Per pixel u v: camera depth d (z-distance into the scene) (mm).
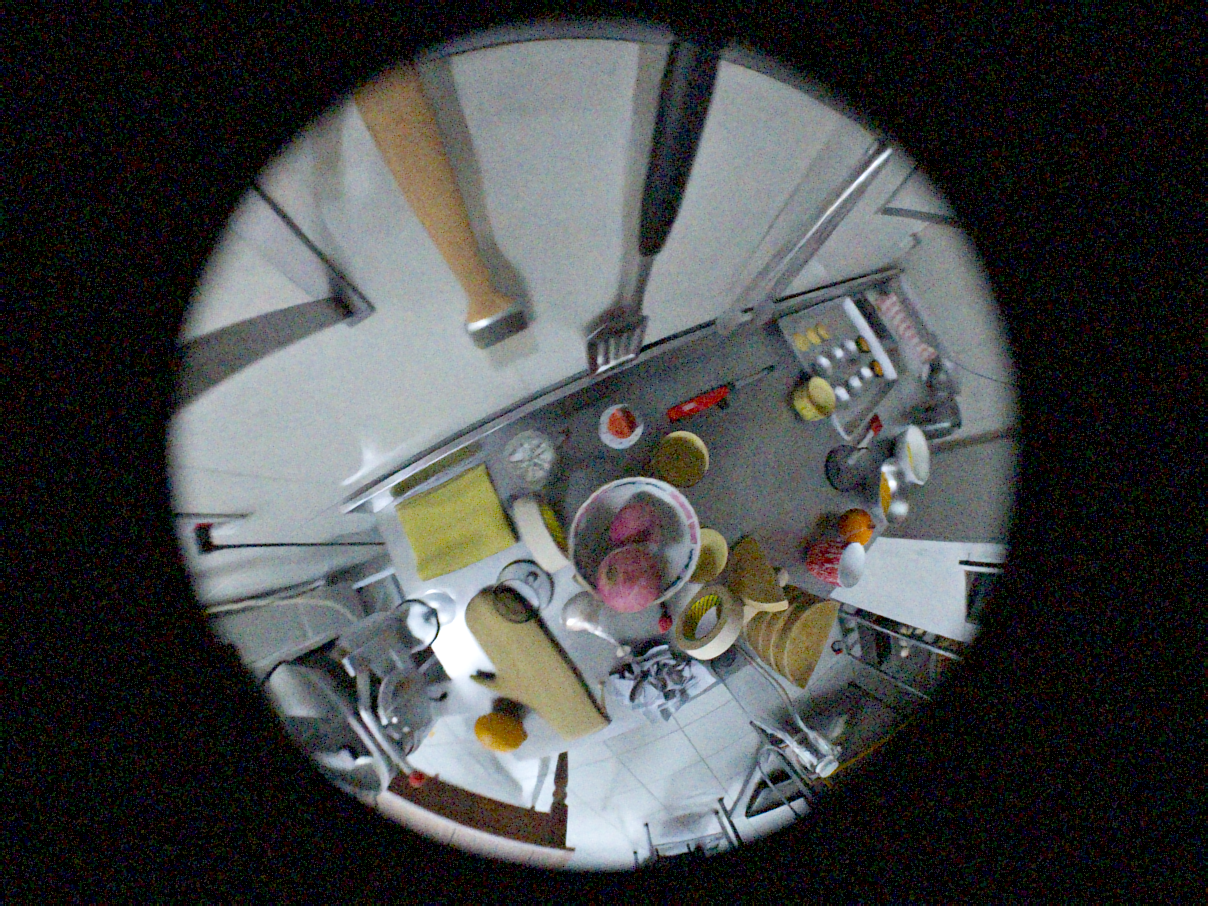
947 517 408
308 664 263
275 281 61
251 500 158
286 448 152
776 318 451
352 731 325
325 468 220
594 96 62
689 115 54
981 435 429
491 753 882
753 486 407
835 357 473
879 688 913
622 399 433
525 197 106
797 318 469
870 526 313
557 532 366
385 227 81
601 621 356
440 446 352
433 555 358
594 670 336
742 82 55
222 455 95
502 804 390
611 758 907
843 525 359
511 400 340
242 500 146
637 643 348
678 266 224
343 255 78
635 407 430
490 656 323
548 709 303
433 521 375
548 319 224
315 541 393
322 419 161
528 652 327
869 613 878
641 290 177
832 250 286
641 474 407
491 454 408
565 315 230
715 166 117
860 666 993
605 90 59
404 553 366
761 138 94
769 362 461
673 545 321
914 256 473
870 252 336
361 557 869
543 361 289
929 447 441
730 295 330
